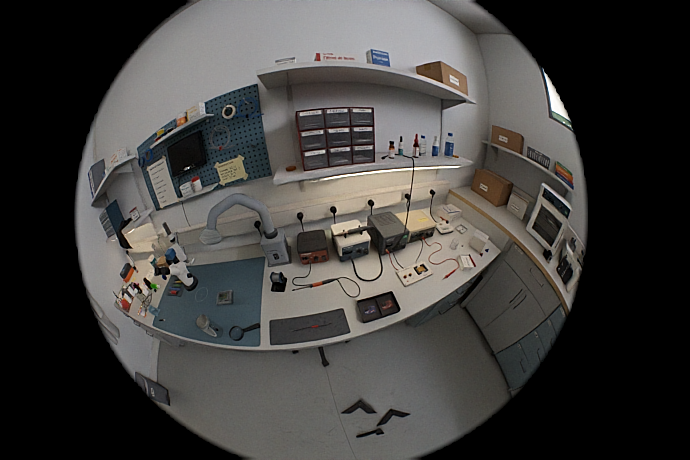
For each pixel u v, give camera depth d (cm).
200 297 55.9
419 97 66.0
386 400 50.5
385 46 47.4
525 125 39.5
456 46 40.9
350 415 43.6
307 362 84.2
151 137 39.3
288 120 63.0
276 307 56.2
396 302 52.6
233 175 67.6
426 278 60.5
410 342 87.8
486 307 67.9
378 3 26.2
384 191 88.1
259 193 77.7
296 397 57.5
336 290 62.5
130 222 44.7
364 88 60.8
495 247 63.2
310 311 54.7
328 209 85.7
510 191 70.7
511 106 45.2
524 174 57.8
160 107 34.4
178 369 43.5
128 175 40.3
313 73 42.5
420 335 90.5
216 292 60.0
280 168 66.7
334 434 28.2
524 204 53.9
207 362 66.3
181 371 43.6
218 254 84.3
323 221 95.5
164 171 52.5
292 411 46.1
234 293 60.8
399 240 72.1
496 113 66.0
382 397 53.5
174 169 52.1
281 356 87.4
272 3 20.8
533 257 32.9
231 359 76.9
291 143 69.0
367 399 54.2
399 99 65.9
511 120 52.8
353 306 55.3
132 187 45.7
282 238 72.3
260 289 63.6
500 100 53.9
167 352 52.5
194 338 36.4
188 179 60.6
